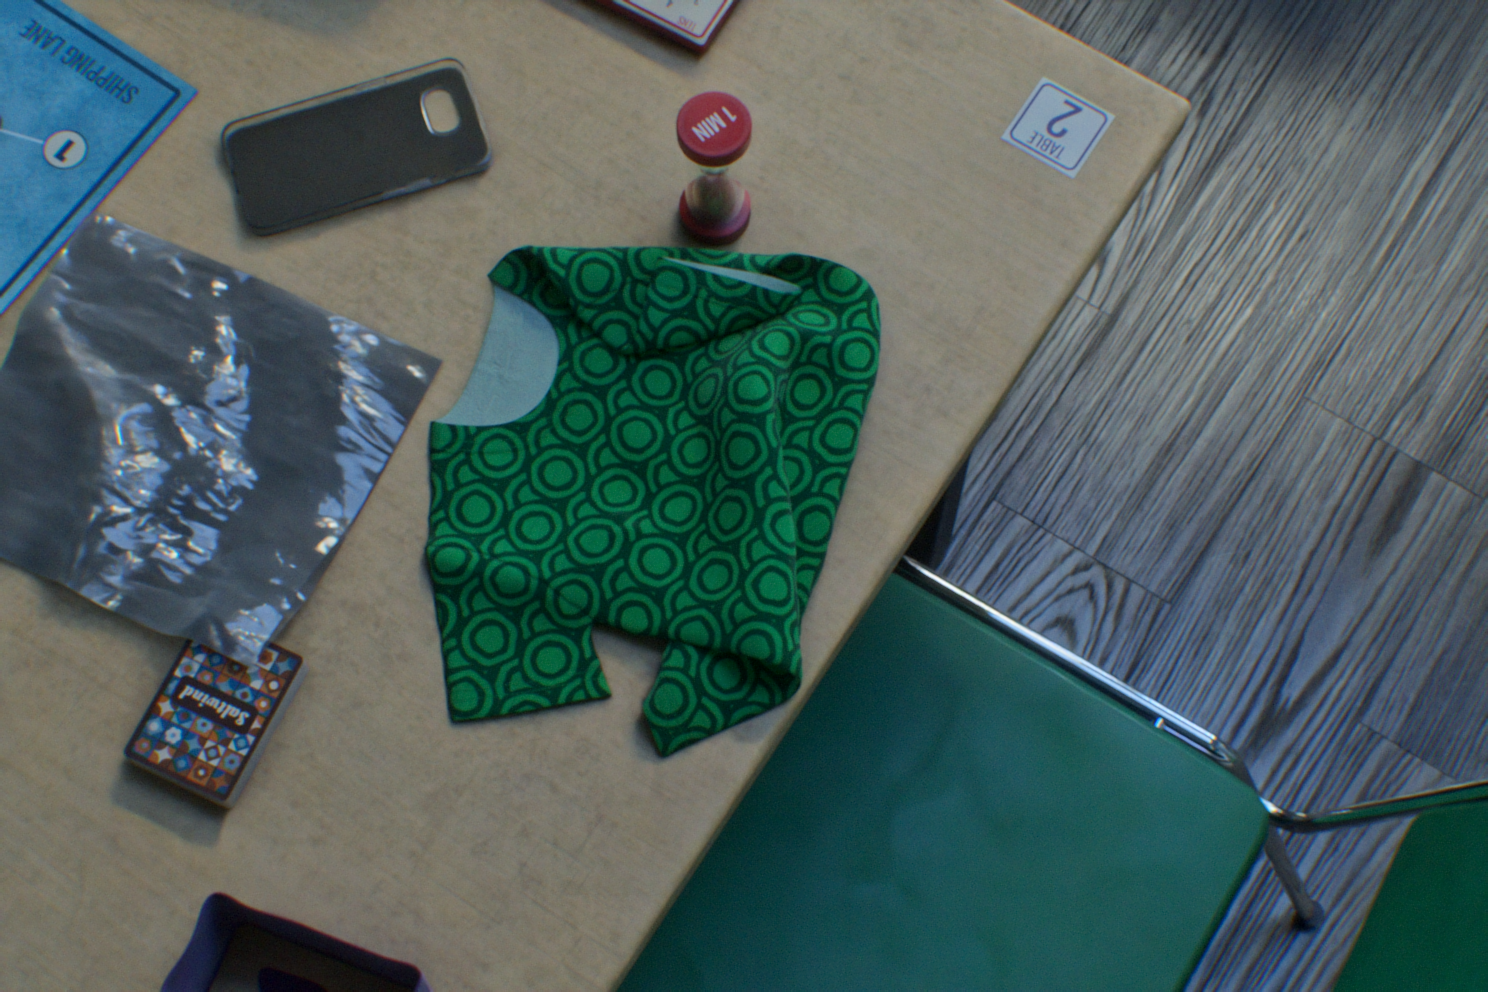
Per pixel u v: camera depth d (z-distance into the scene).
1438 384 2.246
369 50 1.501
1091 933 1.609
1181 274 2.285
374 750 1.344
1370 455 2.221
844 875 1.623
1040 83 1.494
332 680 1.358
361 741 1.346
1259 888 2.079
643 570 1.364
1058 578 2.178
